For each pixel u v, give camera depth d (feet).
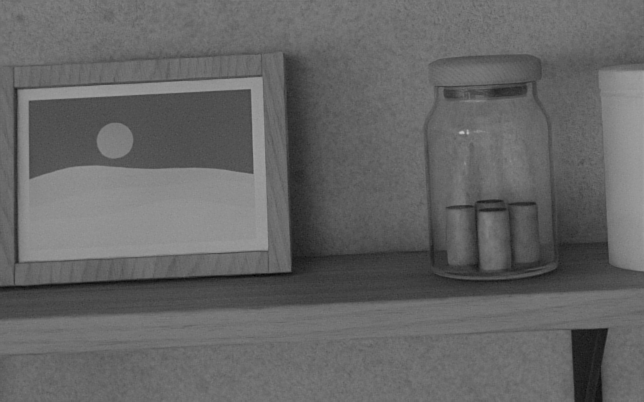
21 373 4.077
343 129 4.020
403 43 4.004
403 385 4.053
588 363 4.021
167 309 3.381
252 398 4.065
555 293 3.340
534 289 3.386
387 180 4.025
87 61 4.027
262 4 4.008
